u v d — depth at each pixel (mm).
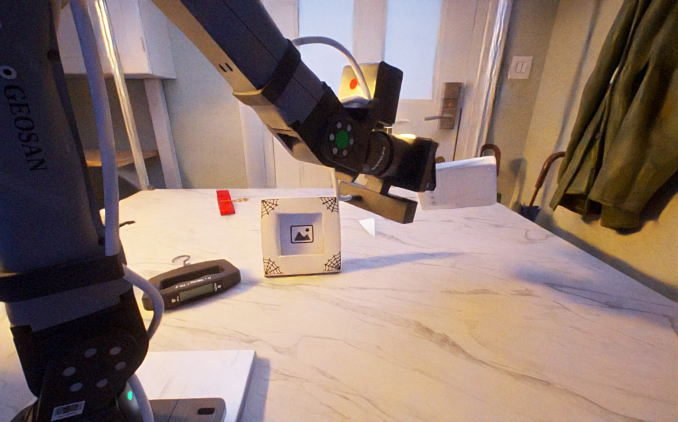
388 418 280
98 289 181
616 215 841
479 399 299
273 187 1369
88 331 184
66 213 164
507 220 760
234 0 194
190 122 1253
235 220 755
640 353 355
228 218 768
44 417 173
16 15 132
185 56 1162
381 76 310
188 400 272
